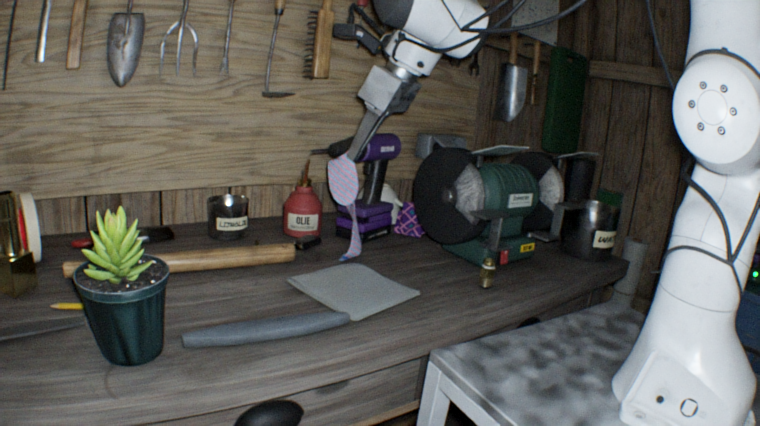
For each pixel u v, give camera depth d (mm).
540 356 538
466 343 564
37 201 770
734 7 288
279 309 625
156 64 810
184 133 890
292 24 958
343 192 828
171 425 458
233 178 985
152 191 937
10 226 484
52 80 681
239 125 959
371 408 646
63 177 751
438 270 838
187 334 496
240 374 461
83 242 724
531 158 973
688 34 1289
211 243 850
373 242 962
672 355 378
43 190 728
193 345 494
